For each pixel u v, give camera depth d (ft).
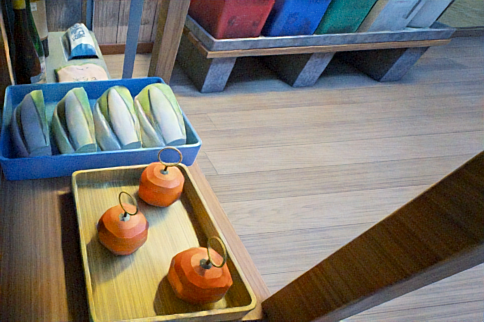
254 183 2.883
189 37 3.946
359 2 3.450
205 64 3.845
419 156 3.142
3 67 2.038
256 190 2.821
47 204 1.581
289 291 1.055
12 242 1.421
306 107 3.791
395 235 0.703
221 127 3.506
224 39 3.470
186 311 1.177
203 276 1.070
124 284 1.254
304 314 0.997
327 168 3.023
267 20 3.614
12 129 1.794
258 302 1.221
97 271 1.295
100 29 4.579
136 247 1.267
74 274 1.308
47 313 1.194
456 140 3.323
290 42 3.555
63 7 4.283
